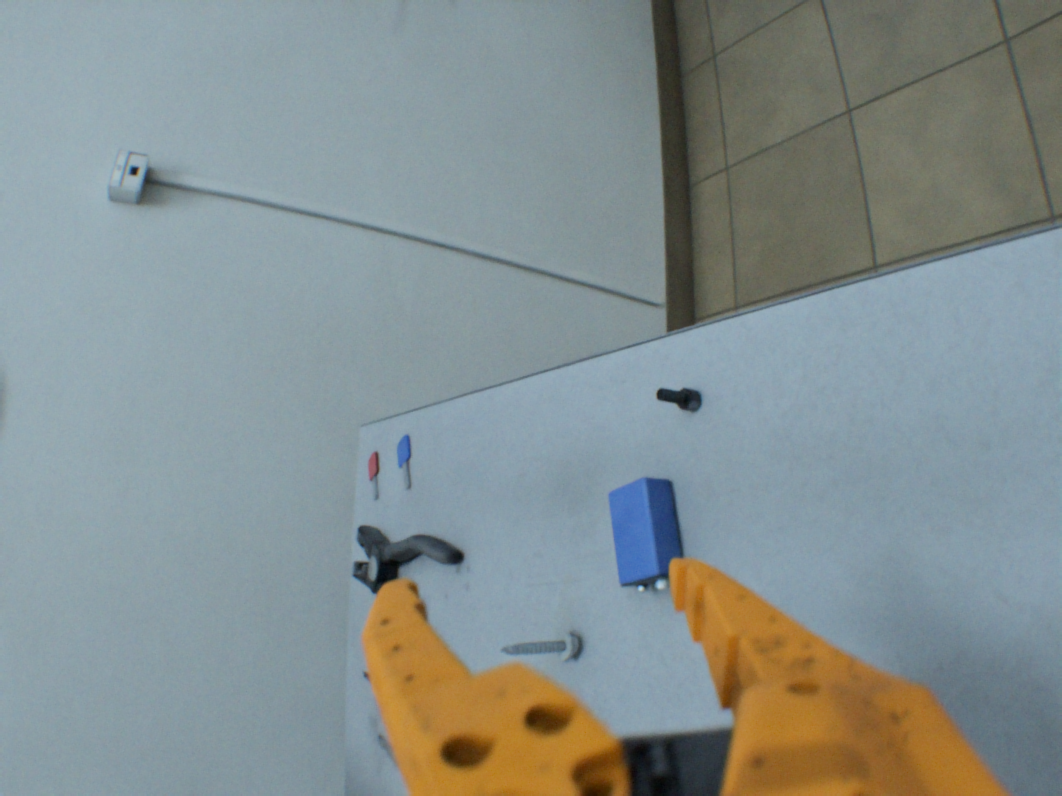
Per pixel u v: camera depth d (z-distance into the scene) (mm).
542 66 1275
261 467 903
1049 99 737
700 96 1440
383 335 1026
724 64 1374
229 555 862
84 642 735
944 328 187
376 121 1061
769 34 1252
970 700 159
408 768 81
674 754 70
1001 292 169
